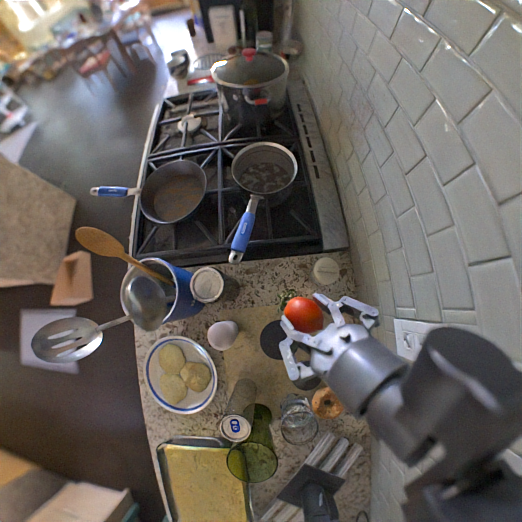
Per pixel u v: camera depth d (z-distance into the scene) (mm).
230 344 342
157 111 618
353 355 156
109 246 245
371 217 365
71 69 2329
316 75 494
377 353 149
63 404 1106
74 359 172
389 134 261
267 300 466
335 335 211
